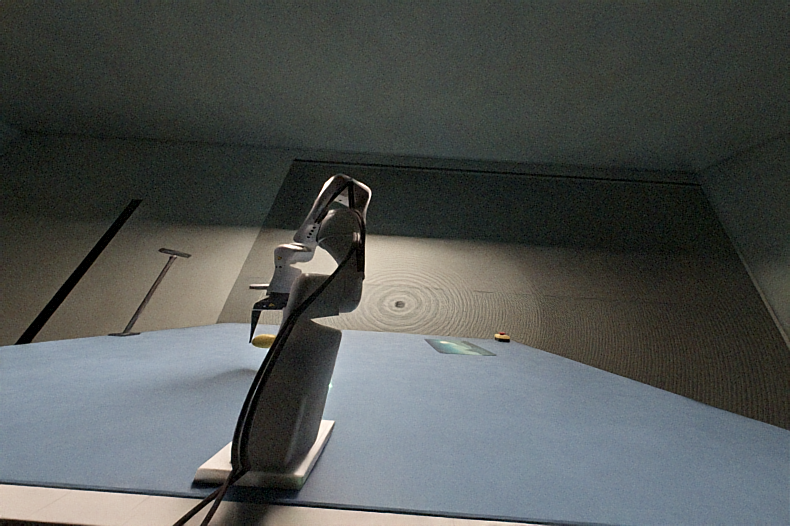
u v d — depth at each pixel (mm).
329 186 514
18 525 178
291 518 192
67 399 362
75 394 380
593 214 2011
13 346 632
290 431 244
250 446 238
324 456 268
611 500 230
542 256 1822
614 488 246
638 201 2085
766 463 309
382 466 257
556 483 248
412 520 197
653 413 451
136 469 231
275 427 245
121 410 340
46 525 176
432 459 274
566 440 334
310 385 272
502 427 360
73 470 225
